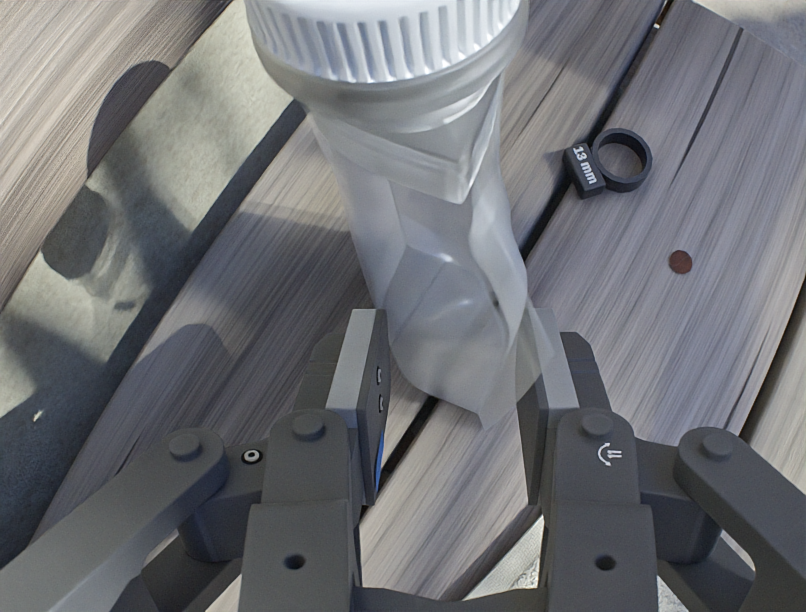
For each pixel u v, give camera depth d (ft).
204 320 0.727
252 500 0.303
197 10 0.363
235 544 0.314
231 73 0.767
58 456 0.851
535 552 0.604
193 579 0.307
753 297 0.663
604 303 0.682
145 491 0.278
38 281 0.650
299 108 0.965
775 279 0.664
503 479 0.648
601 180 0.689
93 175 0.648
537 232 0.784
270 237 0.743
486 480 0.650
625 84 2.217
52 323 0.708
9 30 0.337
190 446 0.300
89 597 0.231
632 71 2.123
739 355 0.649
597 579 0.205
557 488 0.270
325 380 0.385
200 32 0.379
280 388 0.697
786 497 0.245
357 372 0.367
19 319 0.649
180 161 0.779
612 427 0.297
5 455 0.730
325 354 0.411
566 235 0.706
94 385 0.858
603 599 0.197
